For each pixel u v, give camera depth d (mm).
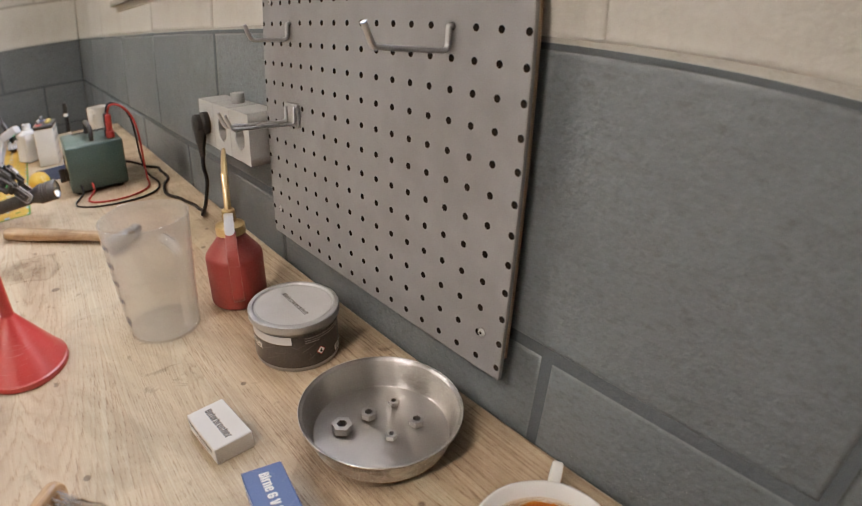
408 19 415
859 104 212
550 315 423
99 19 1816
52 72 2547
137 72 1385
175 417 481
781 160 252
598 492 420
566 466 456
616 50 313
